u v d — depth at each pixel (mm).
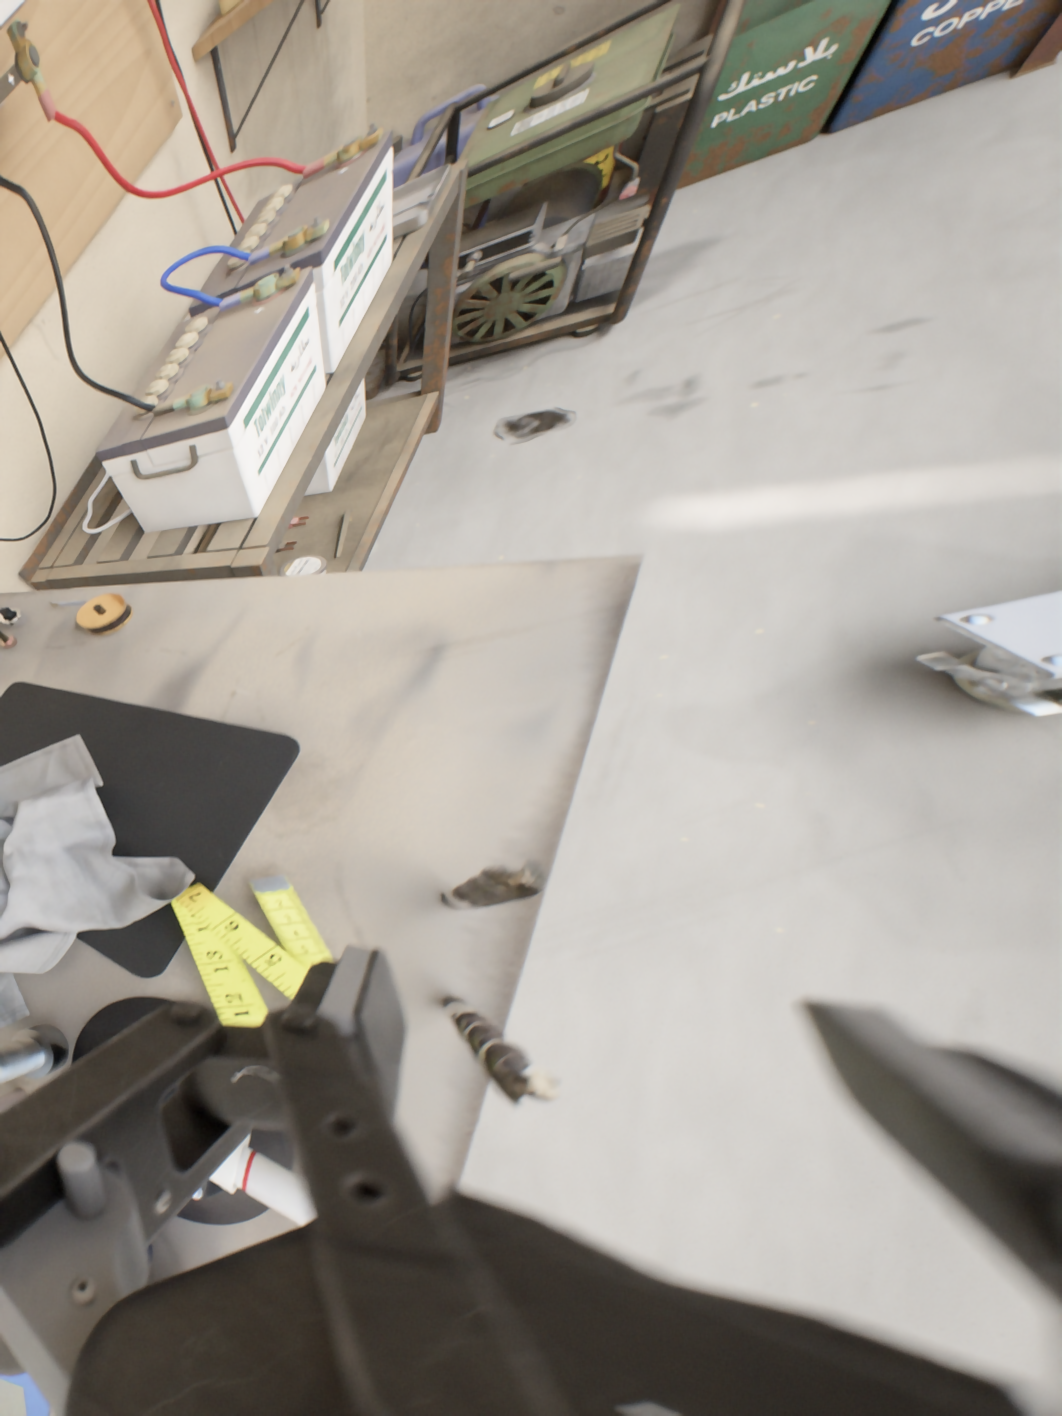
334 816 281
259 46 1013
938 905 577
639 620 859
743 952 633
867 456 806
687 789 729
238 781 317
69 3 676
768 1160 556
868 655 700
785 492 839
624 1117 619
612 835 747
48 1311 52
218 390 547
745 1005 613
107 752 384
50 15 661
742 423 923
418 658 299
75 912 318
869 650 702
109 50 740
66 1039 299
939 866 589
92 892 330
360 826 272
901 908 589
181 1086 89
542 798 237
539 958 725
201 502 686
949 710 640
